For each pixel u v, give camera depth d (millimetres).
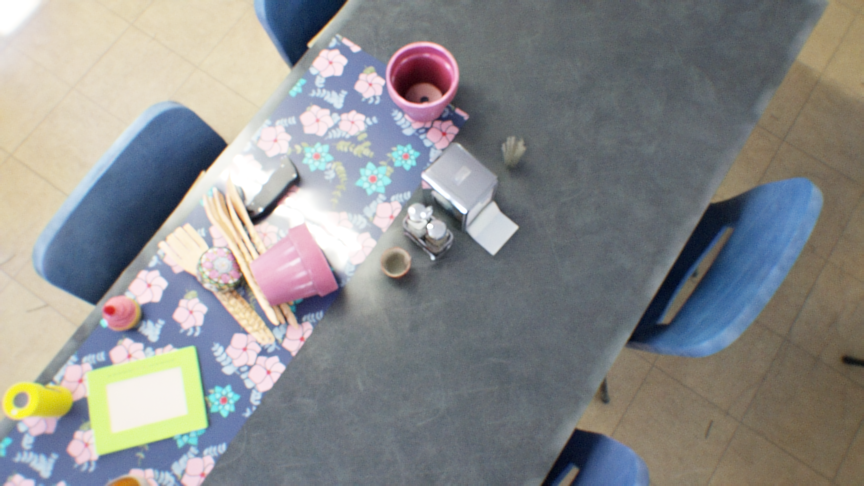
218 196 1296
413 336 1262
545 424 1220
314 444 1207
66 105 2197
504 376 1242
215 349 1252
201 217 1322
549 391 1236
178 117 1325
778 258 1232
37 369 1964
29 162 2141
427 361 1249
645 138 1376
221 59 2247
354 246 1308
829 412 1947
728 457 1911
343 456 1202
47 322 2002
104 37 2267
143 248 1440
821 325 2016
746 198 1450
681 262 1562
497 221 1324
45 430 1210
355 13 1451
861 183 2141
